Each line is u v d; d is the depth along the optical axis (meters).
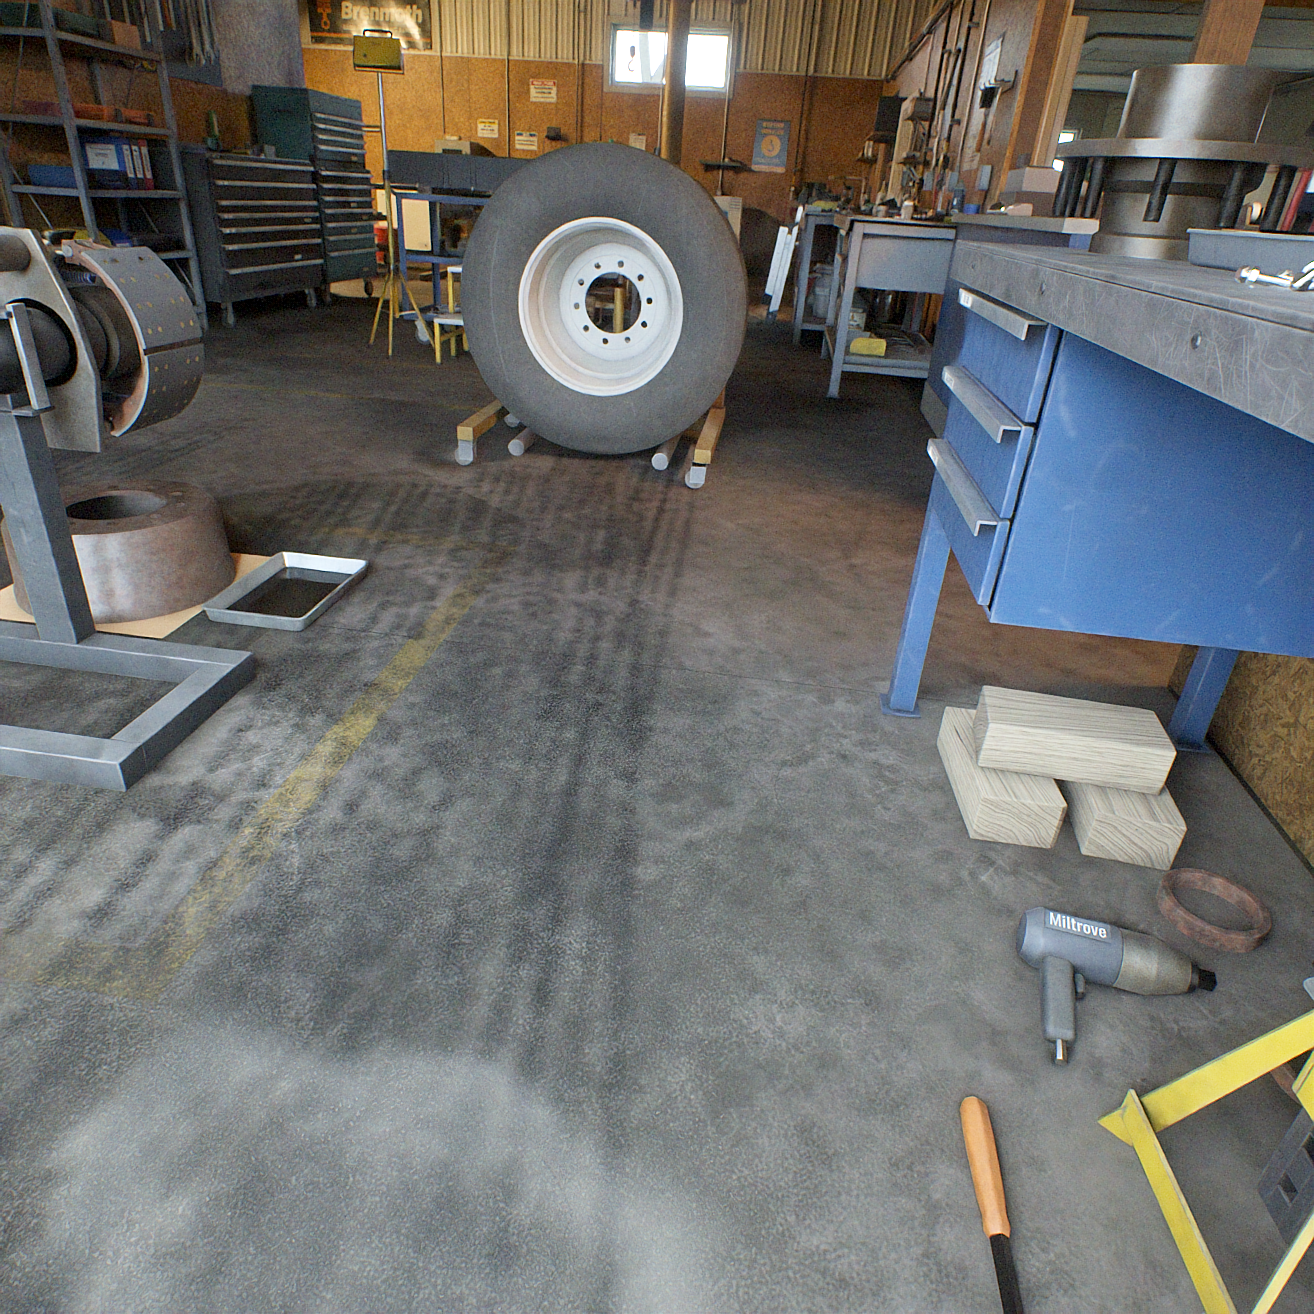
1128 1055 1.120
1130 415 1.062
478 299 3.163
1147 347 0.687
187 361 1.768
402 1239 0.873
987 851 1.464
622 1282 0.850
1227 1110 1.059
